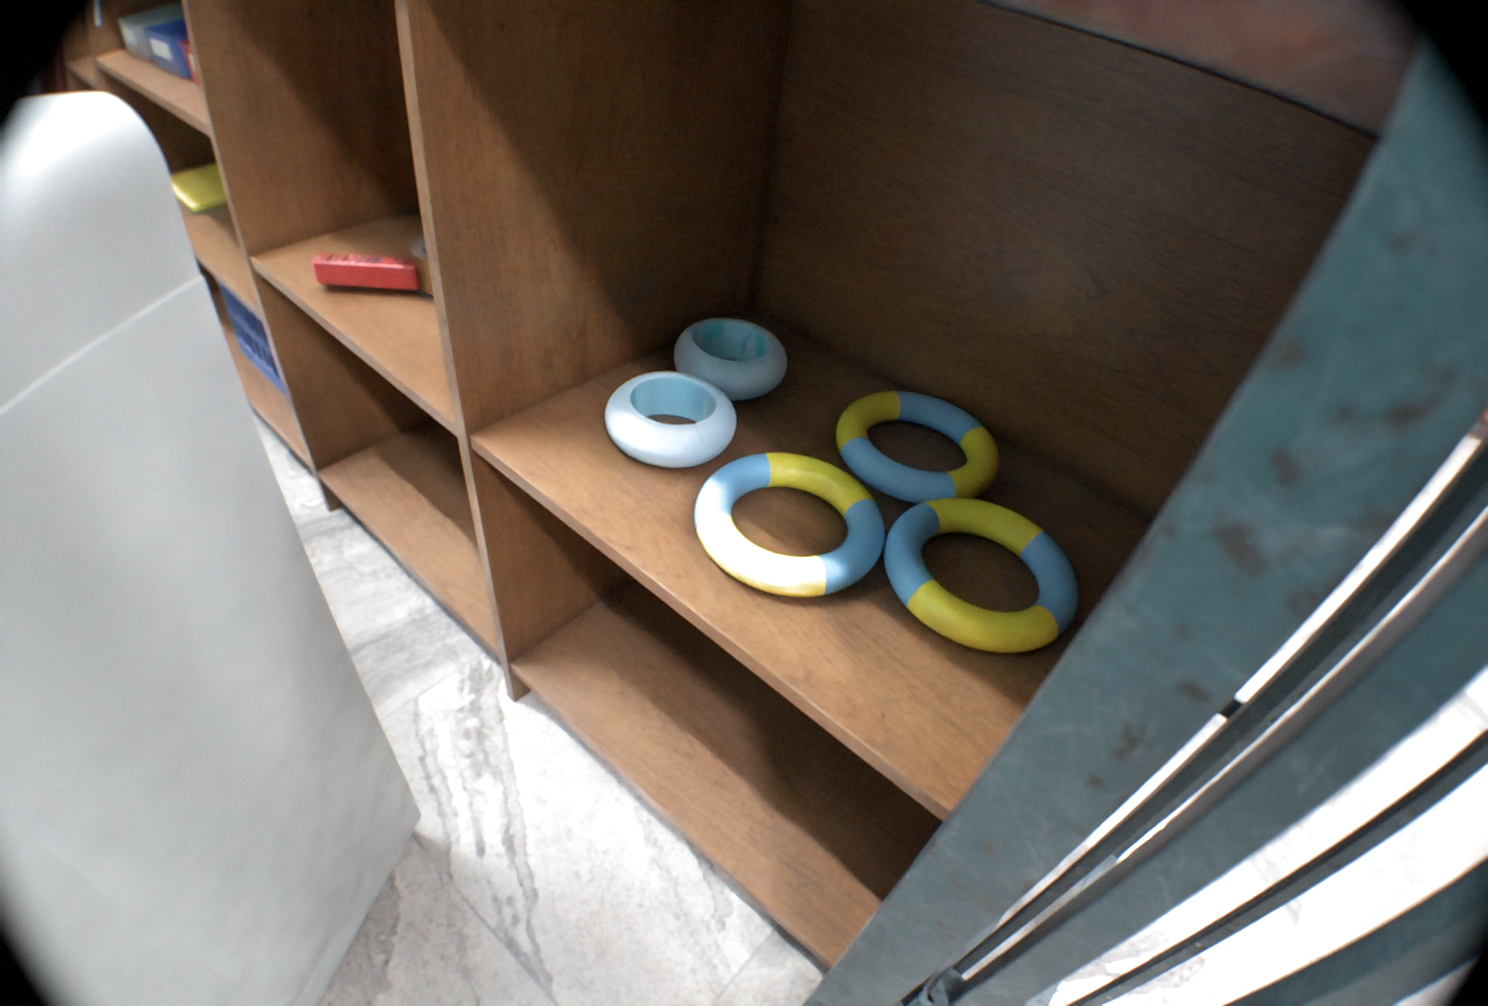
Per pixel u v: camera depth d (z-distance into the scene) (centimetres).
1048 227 70.3
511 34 54.4
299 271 94.9
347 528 129.2
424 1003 78.7
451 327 65.7
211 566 46.3
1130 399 73.1
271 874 60.0
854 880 86.0
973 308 79.9
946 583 67.3
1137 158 61.9
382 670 109.6
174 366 39.5
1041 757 34.5
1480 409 17.0
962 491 73.3
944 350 84.7
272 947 61.9
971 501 70.8
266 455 49.1
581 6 57.5
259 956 60.0
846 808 92.6
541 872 91.6
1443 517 29.3
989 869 41.4
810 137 82.5
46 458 32.7
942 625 60.7
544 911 88.2
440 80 52.3
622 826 97.4
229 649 49.8
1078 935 40.9
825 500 72.5
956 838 42.1
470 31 51.8
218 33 78.1
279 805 59.4
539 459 72.8
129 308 35.8
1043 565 66.7
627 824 97.6
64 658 36.2
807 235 89.4
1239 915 48.2
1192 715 27.8
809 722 101.0
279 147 92.0
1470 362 16.7
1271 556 23.0
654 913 89.8
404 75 51.4
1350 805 111.3
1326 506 21.1
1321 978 32.4
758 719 100.3
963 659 61.1
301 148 94.3
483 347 69.7
